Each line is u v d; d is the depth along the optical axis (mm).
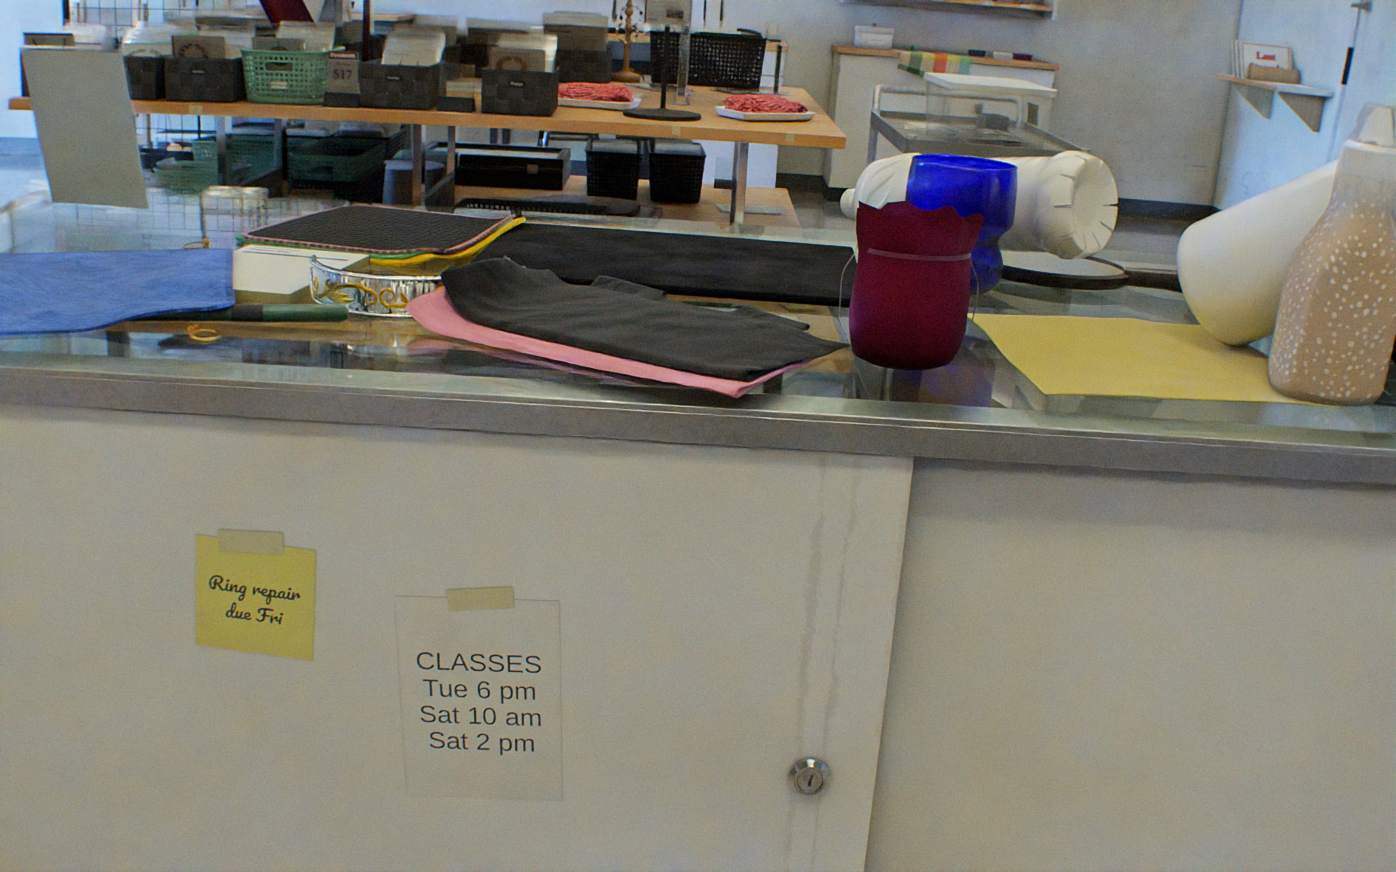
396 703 838
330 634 823
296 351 3026
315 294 904
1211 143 7913
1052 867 900
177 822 866
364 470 791
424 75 2837
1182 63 7768
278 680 833
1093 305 5554
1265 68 6812
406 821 865
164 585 813
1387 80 5927
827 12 7675
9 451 785
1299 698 862
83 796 860
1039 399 4194
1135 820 889
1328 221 807
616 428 778
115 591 814
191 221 1237
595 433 779
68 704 839
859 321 831
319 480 792
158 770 854
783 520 802
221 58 2813
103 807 863
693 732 846
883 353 830
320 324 2577
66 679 833
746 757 851
